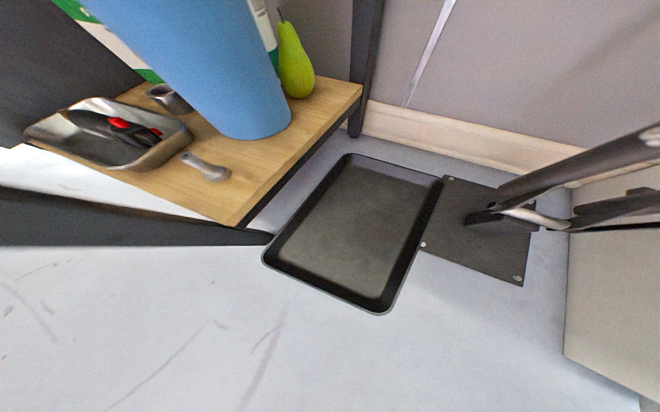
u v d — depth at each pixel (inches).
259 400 9.55
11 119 9.13
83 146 9.59
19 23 8.08
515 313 11.19
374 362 10.20
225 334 10.92
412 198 15.04
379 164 15.30
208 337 10.86
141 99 11.55
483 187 15.18
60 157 17.94
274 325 11.10
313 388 9.73
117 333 11.03
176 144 8.84
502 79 10.28
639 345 8.22
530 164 14.88
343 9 9.94
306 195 15.43
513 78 10.05
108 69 10.85
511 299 11.55
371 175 16.21
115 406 9.53
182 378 10.01
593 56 8.18
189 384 9.89
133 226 4.40
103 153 9.33
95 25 8.06
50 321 11.38
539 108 10.99
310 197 13.45
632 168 12.13
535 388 9.60
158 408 9.47
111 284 12.34
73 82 10.07
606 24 7.24
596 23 7.31
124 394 9.74
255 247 13.39
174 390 9.78
